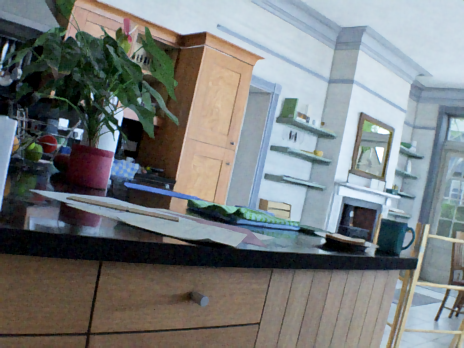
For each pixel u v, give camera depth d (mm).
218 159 4207
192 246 770
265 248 912
